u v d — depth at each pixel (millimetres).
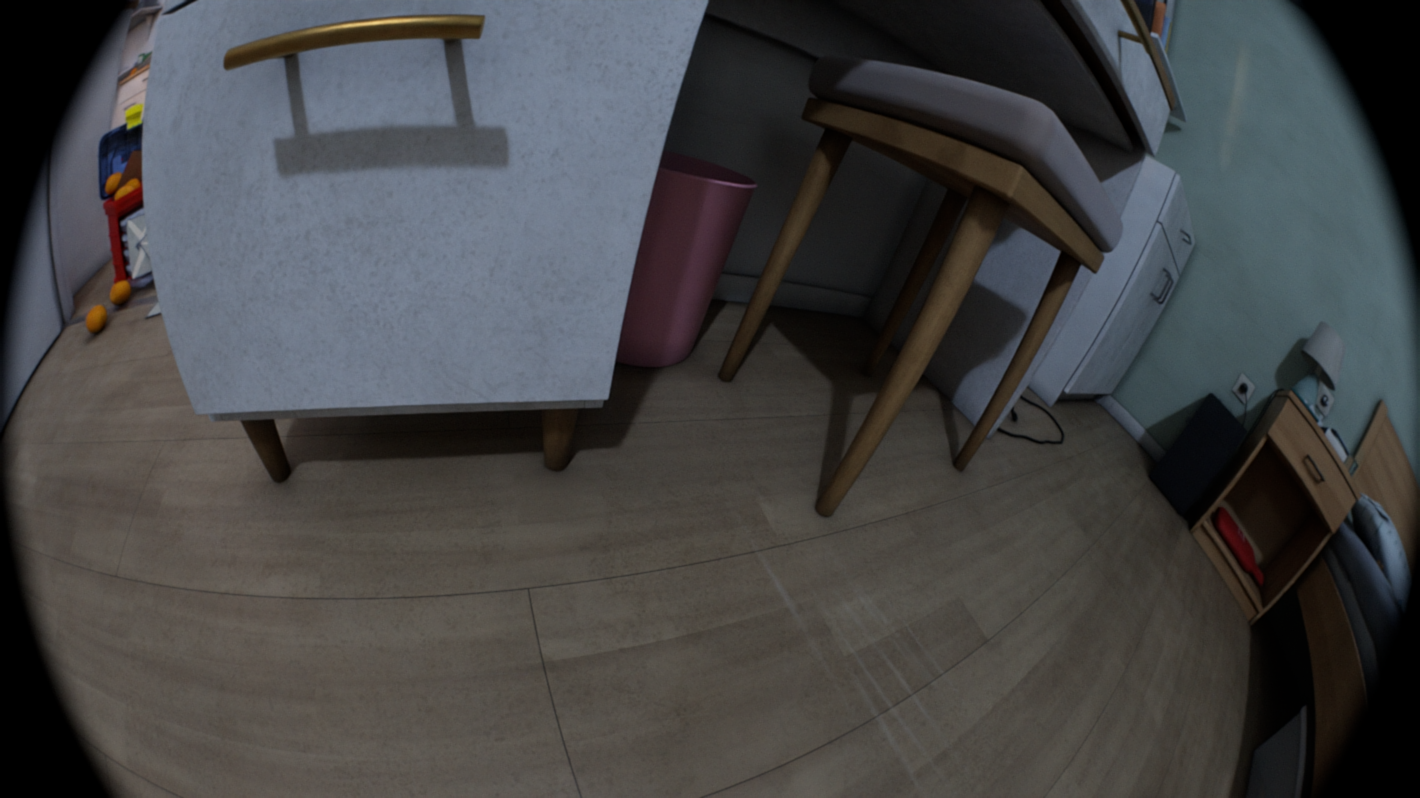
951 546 497
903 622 391
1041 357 647
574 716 254
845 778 257
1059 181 259
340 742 167
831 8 507
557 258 250
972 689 339
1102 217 324
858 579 423
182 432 251
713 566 393
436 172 185
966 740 292
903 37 536
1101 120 394
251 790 94
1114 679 361
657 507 429
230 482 256
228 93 84
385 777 166
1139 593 514
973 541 515
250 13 60
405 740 193
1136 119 328
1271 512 620
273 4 67
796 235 500
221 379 178
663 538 402
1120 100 332
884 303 979
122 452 174
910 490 564
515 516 370
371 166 165
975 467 663
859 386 754
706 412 571
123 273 288
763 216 787
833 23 528
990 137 252
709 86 586
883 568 443
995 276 716
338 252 184
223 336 164
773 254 523
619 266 270
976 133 262
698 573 382
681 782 236
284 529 260
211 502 230
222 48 61
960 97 260
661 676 298
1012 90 521
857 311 1030
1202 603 536
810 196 468
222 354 170
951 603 424
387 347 236
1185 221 738
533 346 283
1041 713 319
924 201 841
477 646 269
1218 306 848
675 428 529
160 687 86
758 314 570
